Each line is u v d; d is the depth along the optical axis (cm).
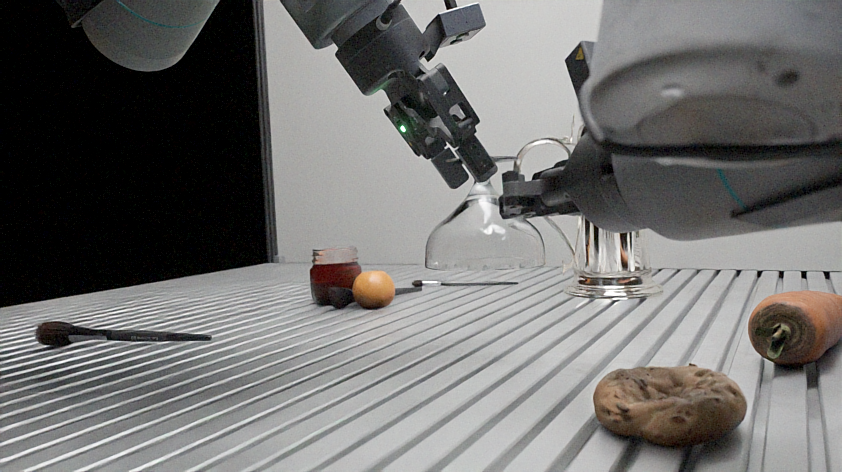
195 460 40.4
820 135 23.2
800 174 28.4
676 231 37.4
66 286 231.0
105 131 213.4
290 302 99.8
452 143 56.6
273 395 54.3
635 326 72.4
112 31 57.2
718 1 20.7
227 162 186.8
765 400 50.1
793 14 20.0
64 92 223.0
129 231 211.2
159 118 199.8
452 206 138.8
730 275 107.0
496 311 86.8
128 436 46.2
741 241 112.4
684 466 38.4
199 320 88.2
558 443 40.4
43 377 61.9
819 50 19.8
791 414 43.6
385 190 146.6
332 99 151.7
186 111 193.7
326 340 72.3
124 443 43.8
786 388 48.9
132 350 72.0
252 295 109.9
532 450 39.6
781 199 29.3
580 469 36.6
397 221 145.7
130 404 52.3
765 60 20.0
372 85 57.3
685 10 21.2
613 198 40.6
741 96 21.6
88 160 219.1
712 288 95.1
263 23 159.3
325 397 51.8
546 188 45.8
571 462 40.5
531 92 128.5
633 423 39.8
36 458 41.9
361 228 150.5
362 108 147.9
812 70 20.0
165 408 50.9
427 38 59.4
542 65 127.0
